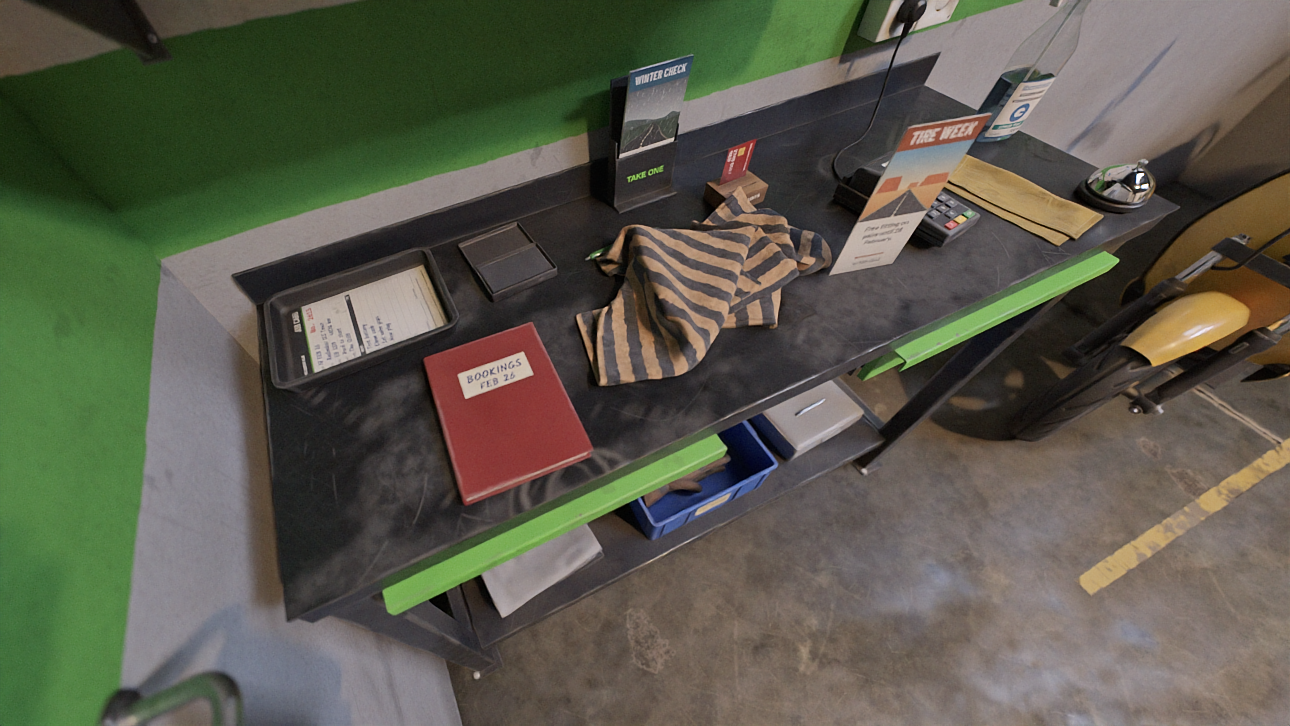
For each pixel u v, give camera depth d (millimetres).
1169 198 2112
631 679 1193
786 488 1278
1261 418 1494
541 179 765
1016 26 979
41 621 301
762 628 1241
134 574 386
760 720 1131
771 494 1271
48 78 459
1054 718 1101
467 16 566
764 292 640
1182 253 1286
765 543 1363
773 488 1280
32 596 302
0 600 283
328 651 650
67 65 458
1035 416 1287
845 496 1428
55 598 316
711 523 1236
